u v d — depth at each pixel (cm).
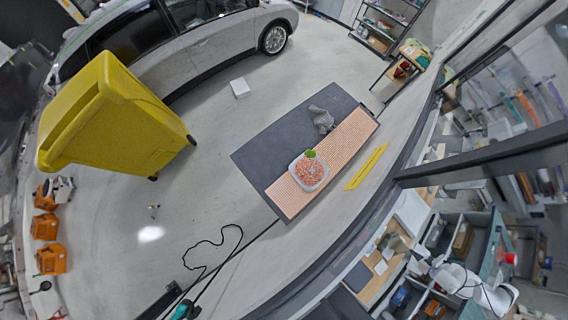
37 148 30.9
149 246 126.9
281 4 150.0
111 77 50.9
